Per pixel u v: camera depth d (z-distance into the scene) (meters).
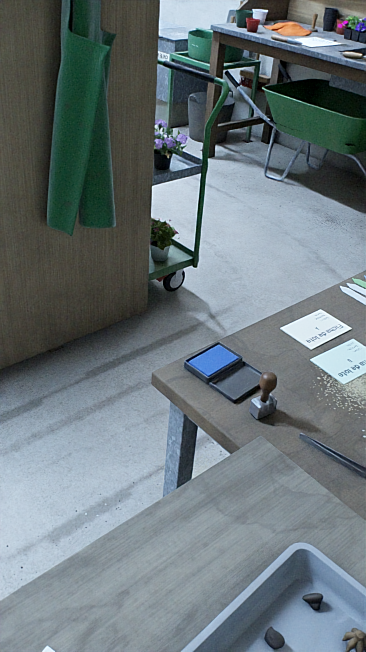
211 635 0.530
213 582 0.601
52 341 2.314
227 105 4.464
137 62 1.956
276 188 3.969
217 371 1.012
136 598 0.582
